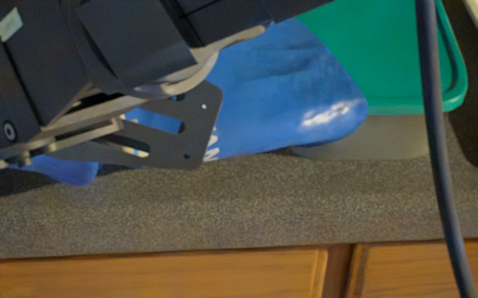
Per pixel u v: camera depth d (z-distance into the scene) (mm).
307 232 669
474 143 710
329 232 671
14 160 370
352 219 664
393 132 715
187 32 252
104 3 263
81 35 279
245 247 678
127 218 648
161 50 258
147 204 653
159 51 259
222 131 613
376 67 673
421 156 698
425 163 692
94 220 646
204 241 666
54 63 300
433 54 263
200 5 244
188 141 475
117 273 704
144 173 675
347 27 706
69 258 690
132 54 267
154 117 614
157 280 713
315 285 739
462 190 672
